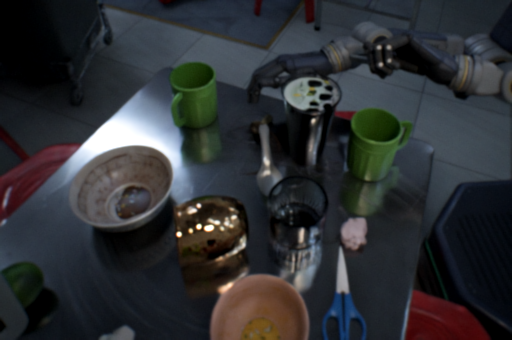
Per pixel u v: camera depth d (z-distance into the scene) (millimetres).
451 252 1185
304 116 671
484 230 1241
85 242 639
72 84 1888
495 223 1260
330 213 693
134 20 2490
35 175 1091
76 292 583
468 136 1874
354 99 2032
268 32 2447
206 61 2216
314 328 559
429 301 884
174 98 756
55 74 1879
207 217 577
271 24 2514
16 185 1065
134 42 2321
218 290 592
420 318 859
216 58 2239
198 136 811
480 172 1722
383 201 715
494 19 2659
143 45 2303
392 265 629
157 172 711
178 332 549
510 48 931
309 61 802
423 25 2572
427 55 673
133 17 2514
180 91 768
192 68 832
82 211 635
